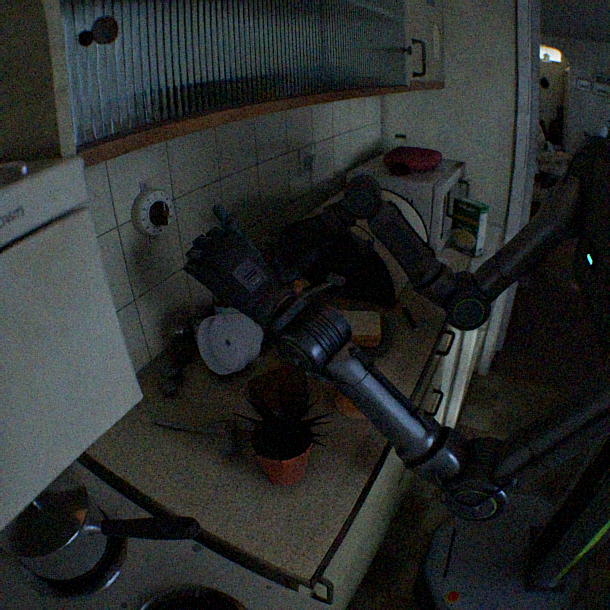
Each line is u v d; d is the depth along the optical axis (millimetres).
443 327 980
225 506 597
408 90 1115
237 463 669
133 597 458
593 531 726
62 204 254
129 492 674
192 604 449
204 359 855
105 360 323
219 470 656
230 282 597
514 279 843
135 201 747
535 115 1626
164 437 716
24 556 384
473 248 1432
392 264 1048
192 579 498
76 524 441
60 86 283
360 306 1063
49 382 274
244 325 822
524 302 2794
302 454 587
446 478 560
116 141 361
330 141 1408
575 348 2318
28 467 259
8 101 318
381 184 1383
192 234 924
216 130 900
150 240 811
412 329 972
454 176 1436
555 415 463
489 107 1532
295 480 628
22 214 226
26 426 256
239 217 1065
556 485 1521
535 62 1483
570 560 806
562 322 2564
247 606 465
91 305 300
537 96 1571
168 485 627
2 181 232
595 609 1001
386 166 1503
